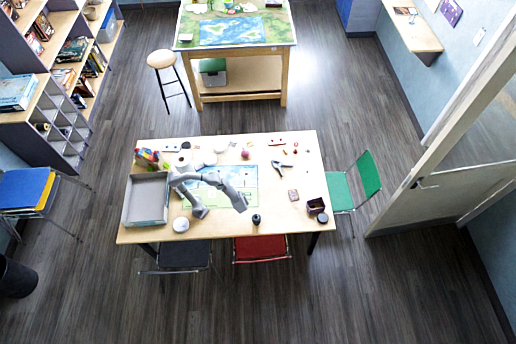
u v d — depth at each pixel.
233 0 3.326
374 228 2.533
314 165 2.273
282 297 2.462
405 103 3.637
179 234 1.977
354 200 2.950
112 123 3.533
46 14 3.271
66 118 2.955
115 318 2.379
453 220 2.749
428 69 3.118
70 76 3.165
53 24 3.181
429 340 2.280
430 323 2.345
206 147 2.374
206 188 2.166
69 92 3.108
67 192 3.020
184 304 2.436
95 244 2.718
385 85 3.864
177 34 2.973
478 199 2.377
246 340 2.292
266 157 2.317
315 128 3.466
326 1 5.026
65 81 3.096
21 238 2.629
